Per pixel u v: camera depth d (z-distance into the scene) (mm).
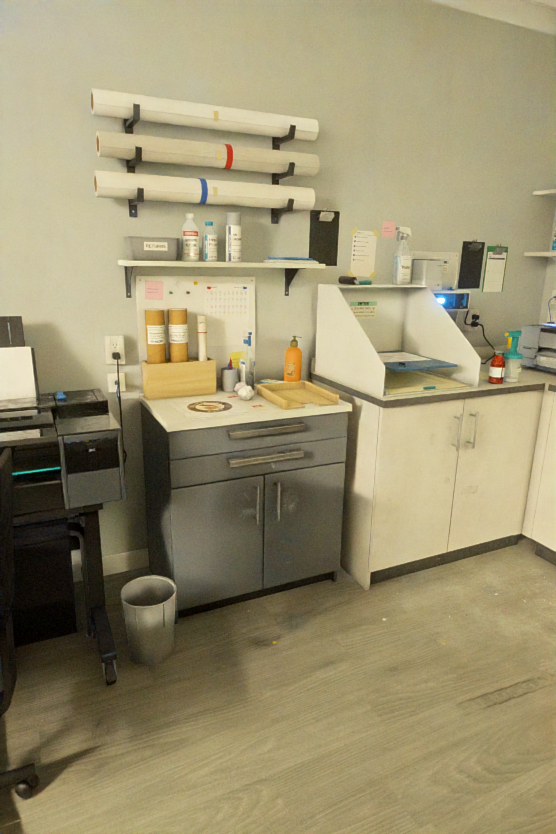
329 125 2461
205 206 2320
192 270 2366
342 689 1900
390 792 1534
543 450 2643
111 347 2260
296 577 2404
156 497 2289
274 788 1539
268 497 2232
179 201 2178
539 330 2797
